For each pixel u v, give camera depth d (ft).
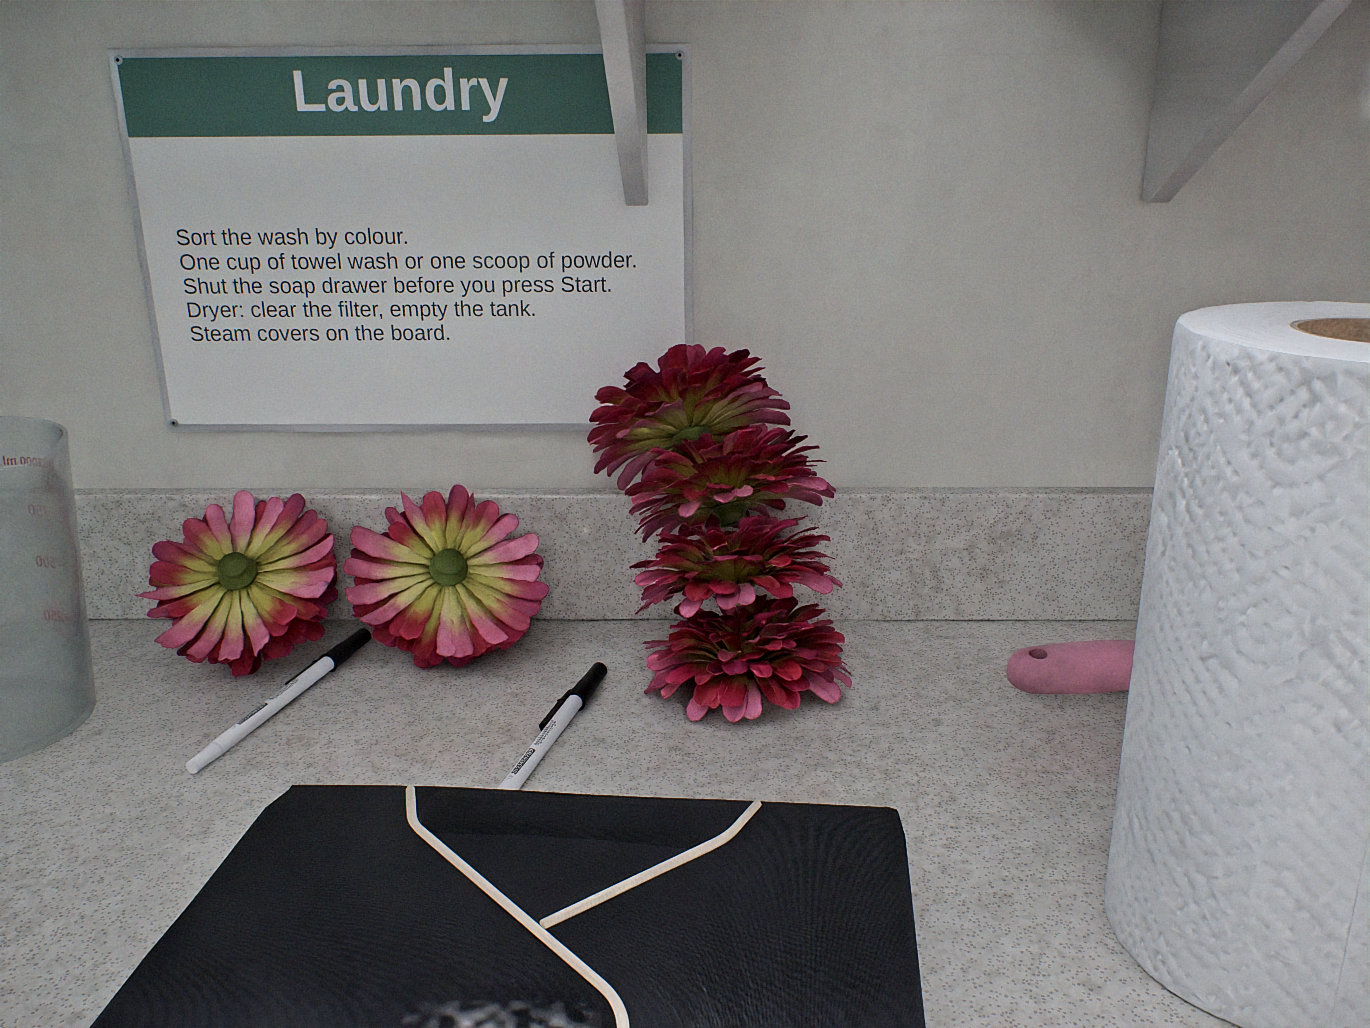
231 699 2.047
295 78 2.069
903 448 2.286
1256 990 1.277
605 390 2.048
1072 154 2.106
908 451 2.288
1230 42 1.745
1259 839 1.229
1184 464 1.233
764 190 2.135
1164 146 2.004
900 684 2.082
